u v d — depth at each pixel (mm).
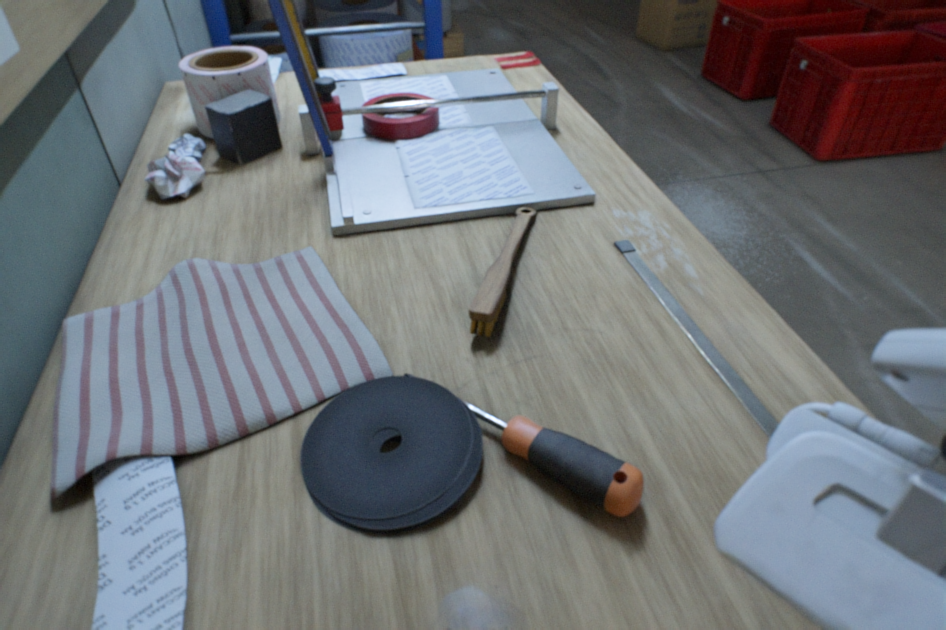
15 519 411
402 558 388
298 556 389
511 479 432
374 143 820
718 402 484
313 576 379
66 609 365
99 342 539
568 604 365
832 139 2574
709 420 470
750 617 358
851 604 247
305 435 458
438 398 472
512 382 503
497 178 742
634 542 395
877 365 257
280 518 410
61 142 622
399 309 575
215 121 779
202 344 511
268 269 619
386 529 398
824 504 268
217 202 730
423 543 395
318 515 411
